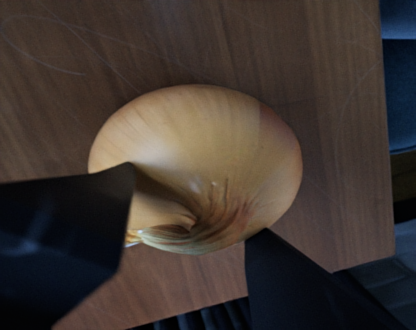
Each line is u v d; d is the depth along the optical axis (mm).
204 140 127
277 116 149
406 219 1081
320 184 231
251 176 127
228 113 134
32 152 190
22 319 59
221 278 245
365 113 218
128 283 232
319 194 234
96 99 186
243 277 248
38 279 54
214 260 238
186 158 125
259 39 190
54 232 53
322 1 188
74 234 55
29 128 185
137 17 175
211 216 112
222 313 699
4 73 173
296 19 189
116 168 110
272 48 193
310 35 194
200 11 179
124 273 229
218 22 183
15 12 165
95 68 180
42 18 167
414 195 1181
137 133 133
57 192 66
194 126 129
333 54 200
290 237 243
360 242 256
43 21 168
